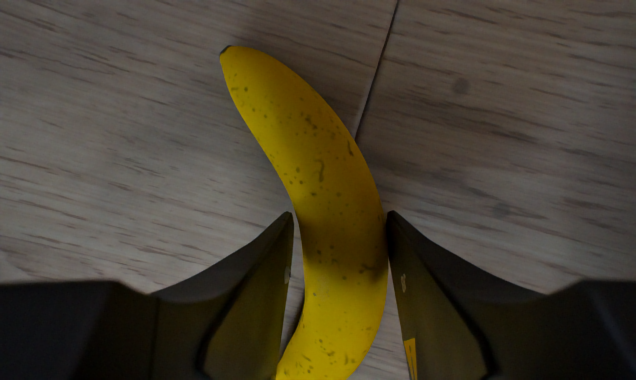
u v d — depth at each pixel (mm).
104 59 160
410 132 163
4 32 159
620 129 161
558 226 173
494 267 179
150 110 165
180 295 74
